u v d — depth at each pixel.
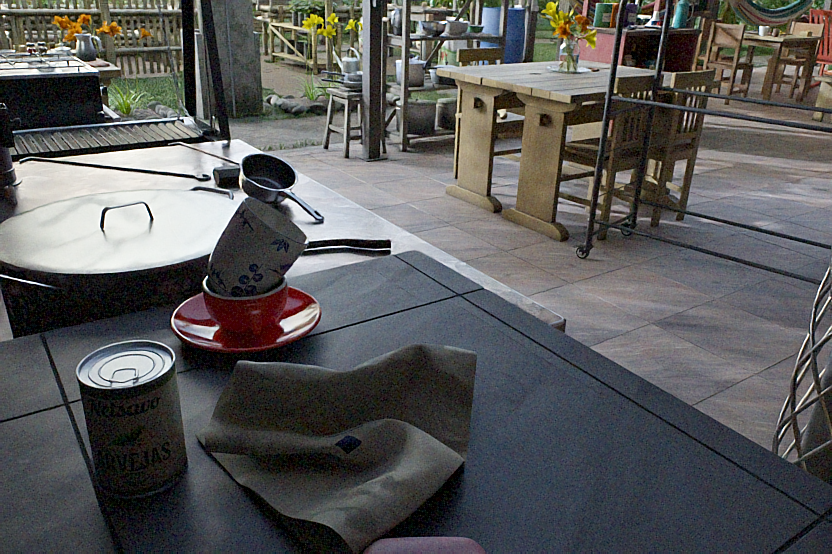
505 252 3.432
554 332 0.779
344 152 5.053
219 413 0.562
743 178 4.902
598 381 0.689
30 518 0.493
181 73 8.729
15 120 1.877
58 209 0.983
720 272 3.284
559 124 3.446
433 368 0.608
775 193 4.572
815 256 3.521
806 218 4.097
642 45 6.492
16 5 7.475
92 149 2.260
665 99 4.049
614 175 3.504
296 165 4.832
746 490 0.546
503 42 5.484
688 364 2.480
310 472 0.538
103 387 0.474
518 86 3.469
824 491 0.547
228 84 6.197
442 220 3.850
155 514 0.501
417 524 0.500
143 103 6.817
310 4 8.933
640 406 0.651
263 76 8.783
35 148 2.214
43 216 0.954
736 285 3.148
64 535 0.480
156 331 0.751
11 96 2.551
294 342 0.739
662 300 2.973
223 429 0.539
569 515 0.514
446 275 0.917
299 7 8.957
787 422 1.407
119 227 0.921
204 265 0.857
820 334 2.729
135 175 1.991
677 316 2.834
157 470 0.512
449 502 0.522
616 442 0.597
